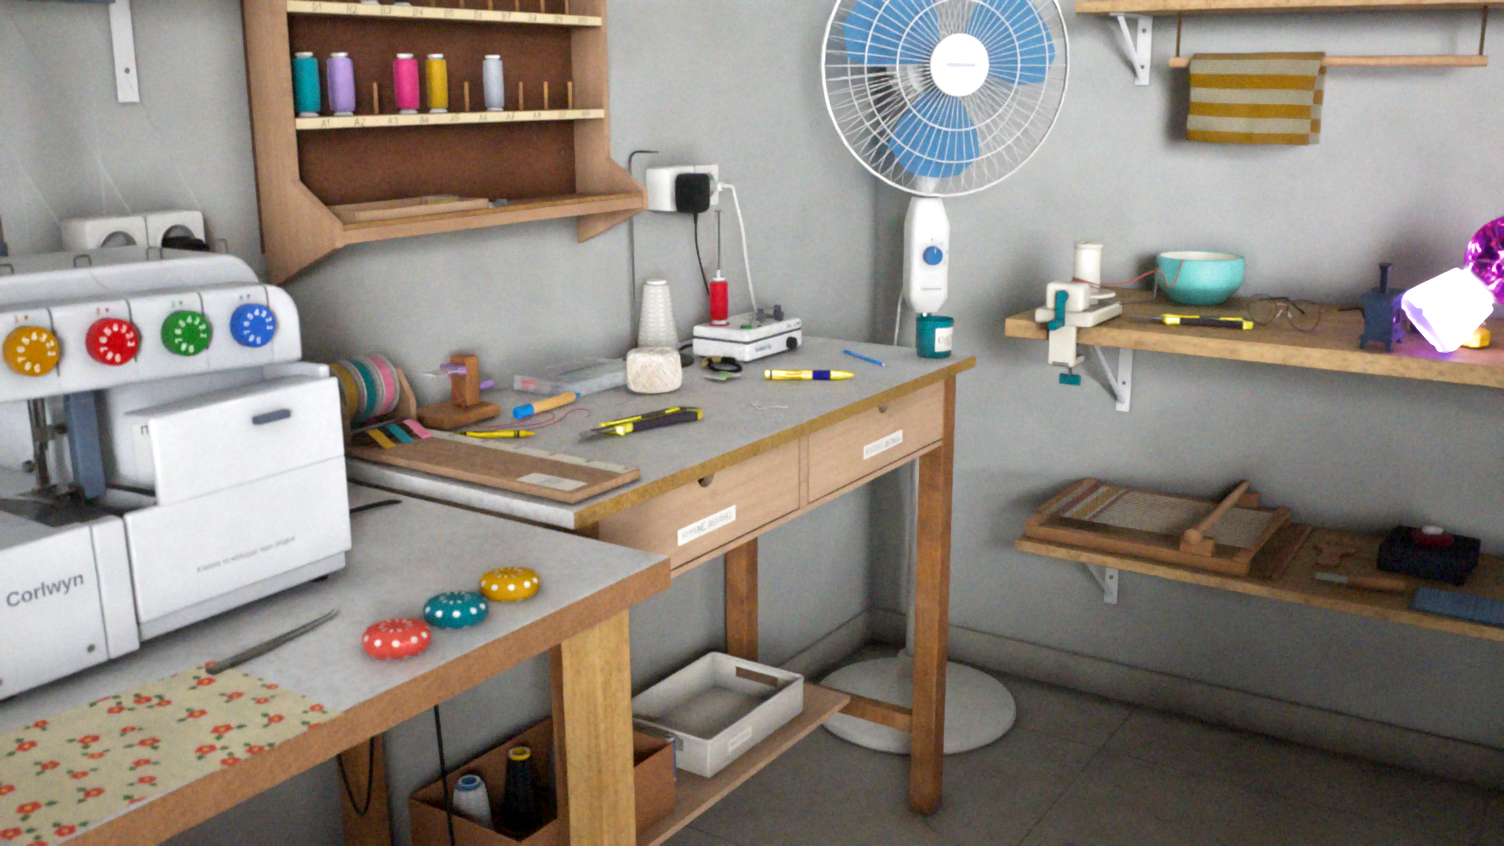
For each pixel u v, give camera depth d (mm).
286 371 1072
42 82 1231
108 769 779
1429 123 2040
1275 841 2039
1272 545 2169
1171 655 2458
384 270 1606
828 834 2077
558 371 1787
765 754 1974
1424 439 2138
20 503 939
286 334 1052
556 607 1026
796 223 2368
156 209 1346
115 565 910
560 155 1825
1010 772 2261
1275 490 2290
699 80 2077
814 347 2046
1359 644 2263
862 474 1780
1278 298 2050
